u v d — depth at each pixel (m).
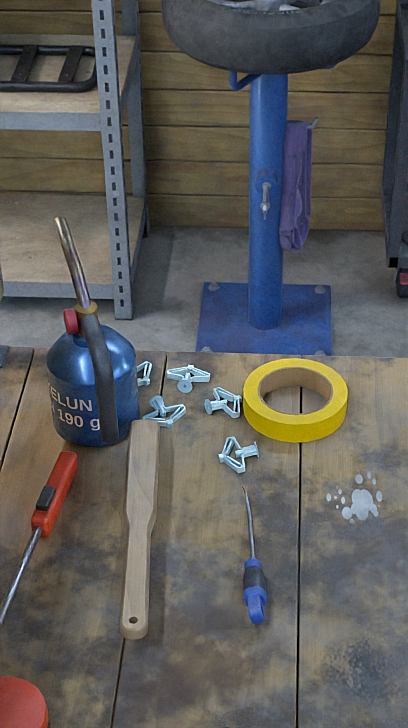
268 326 2.809
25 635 1.078
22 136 3.048
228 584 1.119
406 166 2.631
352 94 2.921
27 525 1.181
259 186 2.552
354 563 1.137
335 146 3.007
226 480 1.225
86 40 2.827
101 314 2.889
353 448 1.258
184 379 1.334
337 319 2.859
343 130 2.980
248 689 1.030
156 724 1.004
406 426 1.283
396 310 2.883
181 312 2.891
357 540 1.159
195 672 1.043
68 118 2.560
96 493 1.213
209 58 2.270
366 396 1.322
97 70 2.487
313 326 2.823
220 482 1.223
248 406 1.278
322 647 1.062
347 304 2.905
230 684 1.033
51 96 2.609
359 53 2.855
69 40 2.828
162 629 1.080
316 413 1.264
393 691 1.026
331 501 1.200
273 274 2.724
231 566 1.136
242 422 1.292
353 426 1.284
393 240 2.746
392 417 1.294
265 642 1.067
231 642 1.067
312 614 1.091
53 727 1.004
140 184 3.090
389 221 2.936
